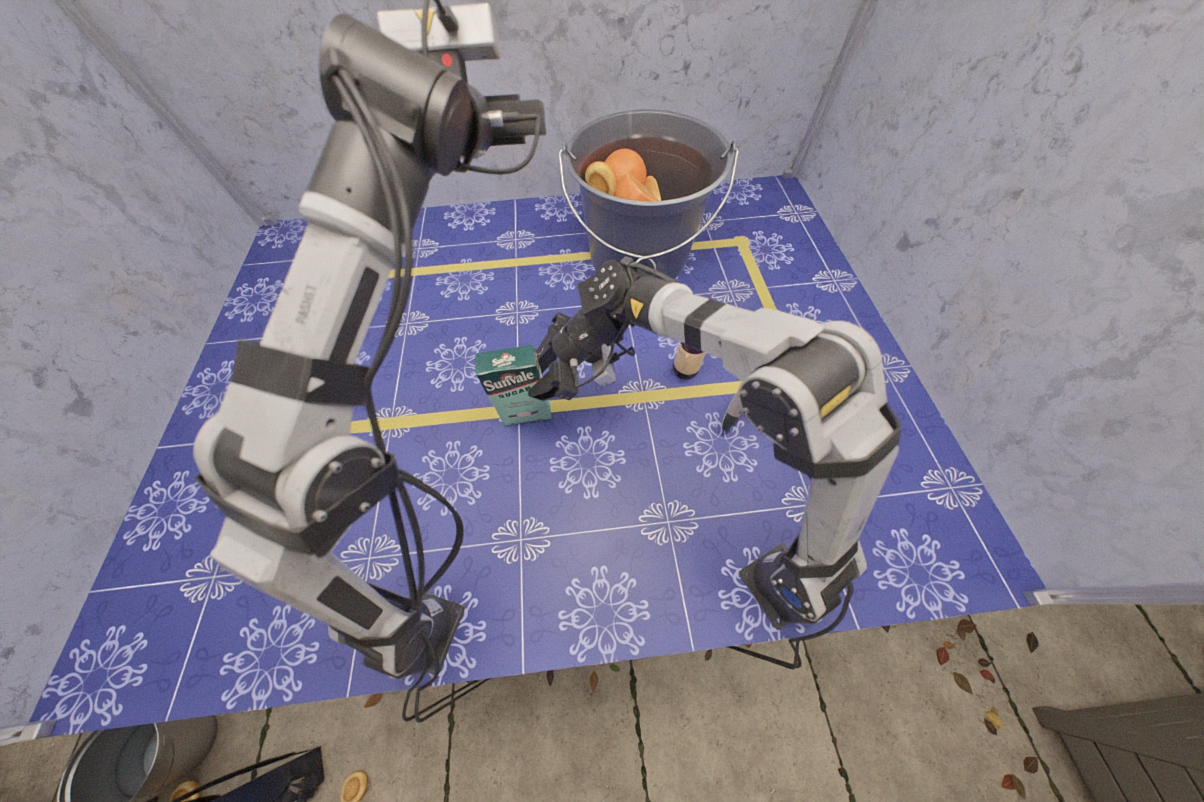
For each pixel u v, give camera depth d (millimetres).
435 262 897
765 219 945
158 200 734
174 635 545
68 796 973
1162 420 422
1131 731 947
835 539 345
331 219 214
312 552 240
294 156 858
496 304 831
